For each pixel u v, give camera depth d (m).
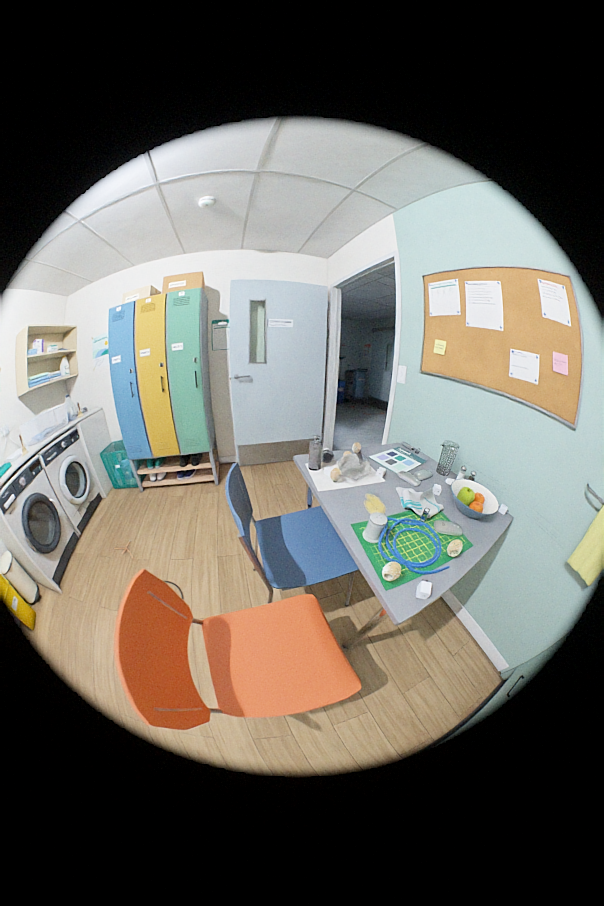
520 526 0.454
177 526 1.393
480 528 0.486
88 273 0.694
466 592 0.665
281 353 1.919
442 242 0.497
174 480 1.873
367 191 0.472
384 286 2.253
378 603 0.889
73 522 0.931
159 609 0.304
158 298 1.083
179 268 1.301
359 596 0.950
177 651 0.263
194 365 1.431
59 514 0.742
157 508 1.544
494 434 0.616
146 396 1.390
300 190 0.548
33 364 0.616
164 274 1.274
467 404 0.745
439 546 0.452
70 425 1.048
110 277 0.998
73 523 0.928
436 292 0.707
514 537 0.473
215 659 0.346
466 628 0.552
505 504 0.553
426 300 0.793
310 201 0.674
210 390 1.963
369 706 0.308
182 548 1.206
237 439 2.173
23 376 0.459
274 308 1.700
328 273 1.735
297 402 2.187
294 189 0.538
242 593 0.965
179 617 0.359
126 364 1.215
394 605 0.327
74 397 1.390
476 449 0.721
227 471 2.203
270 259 1.536
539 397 0.360
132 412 1.393
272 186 0.496
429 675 0.377
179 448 1.799
